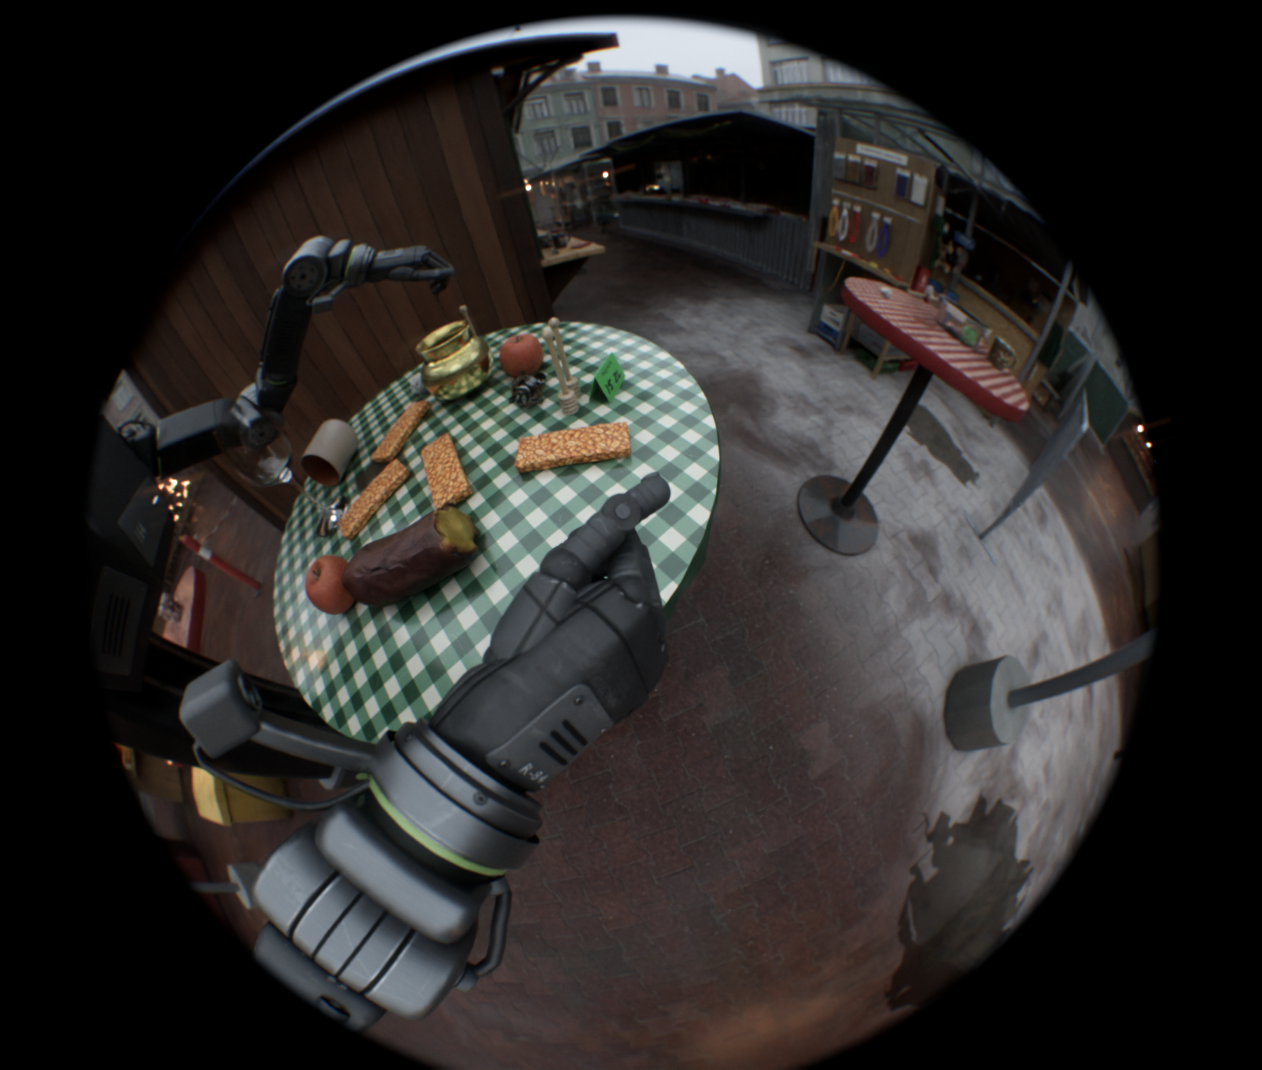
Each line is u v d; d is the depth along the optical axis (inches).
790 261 104.39
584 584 4.46
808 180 60.90
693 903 30.62
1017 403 13.84
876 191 28.55
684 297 107.29
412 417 15.83
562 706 3.67
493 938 2.15
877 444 39.49
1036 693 18.50
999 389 14.68
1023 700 21.02
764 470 62.71
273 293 20.97
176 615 13.17
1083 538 37.59
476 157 21.12
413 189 21.65
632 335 17.64
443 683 9.57
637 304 106.20
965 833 22.81
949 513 53.09
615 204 308.53
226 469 37.36
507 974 23.15
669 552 10.80
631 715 45.82
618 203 190.05
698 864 33.97
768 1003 14.97
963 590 45.05
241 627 62.01
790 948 22.34
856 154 22.14
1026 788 19.72
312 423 46.84
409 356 48.68
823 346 85.11
